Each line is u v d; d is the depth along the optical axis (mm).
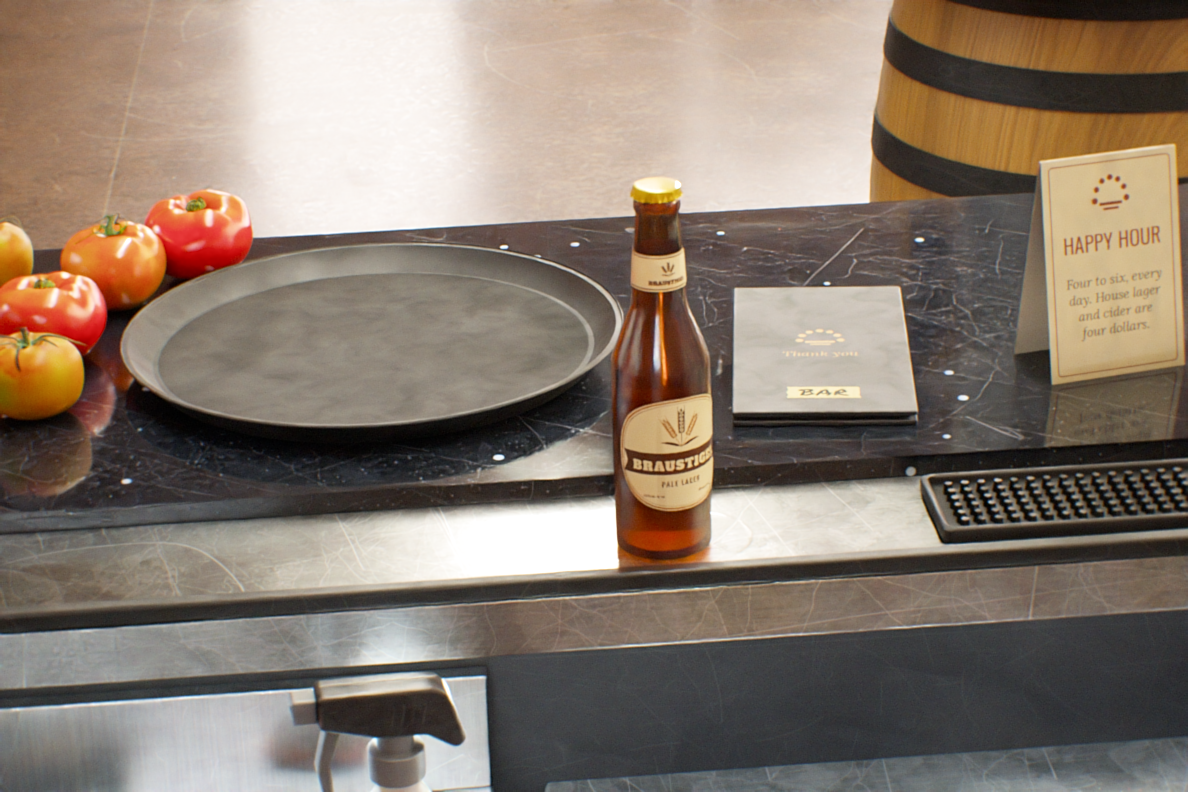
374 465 1794
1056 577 1668
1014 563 1662
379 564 1692
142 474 1791
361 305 2048
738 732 2001
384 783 1580
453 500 1767
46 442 1844
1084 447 1793
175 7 7073
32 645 1625
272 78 6451
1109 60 3635
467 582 1637
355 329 2003
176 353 1970
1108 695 2017
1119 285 1885
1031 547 1660
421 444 1823
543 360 1938
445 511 1759
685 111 6117
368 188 5688
